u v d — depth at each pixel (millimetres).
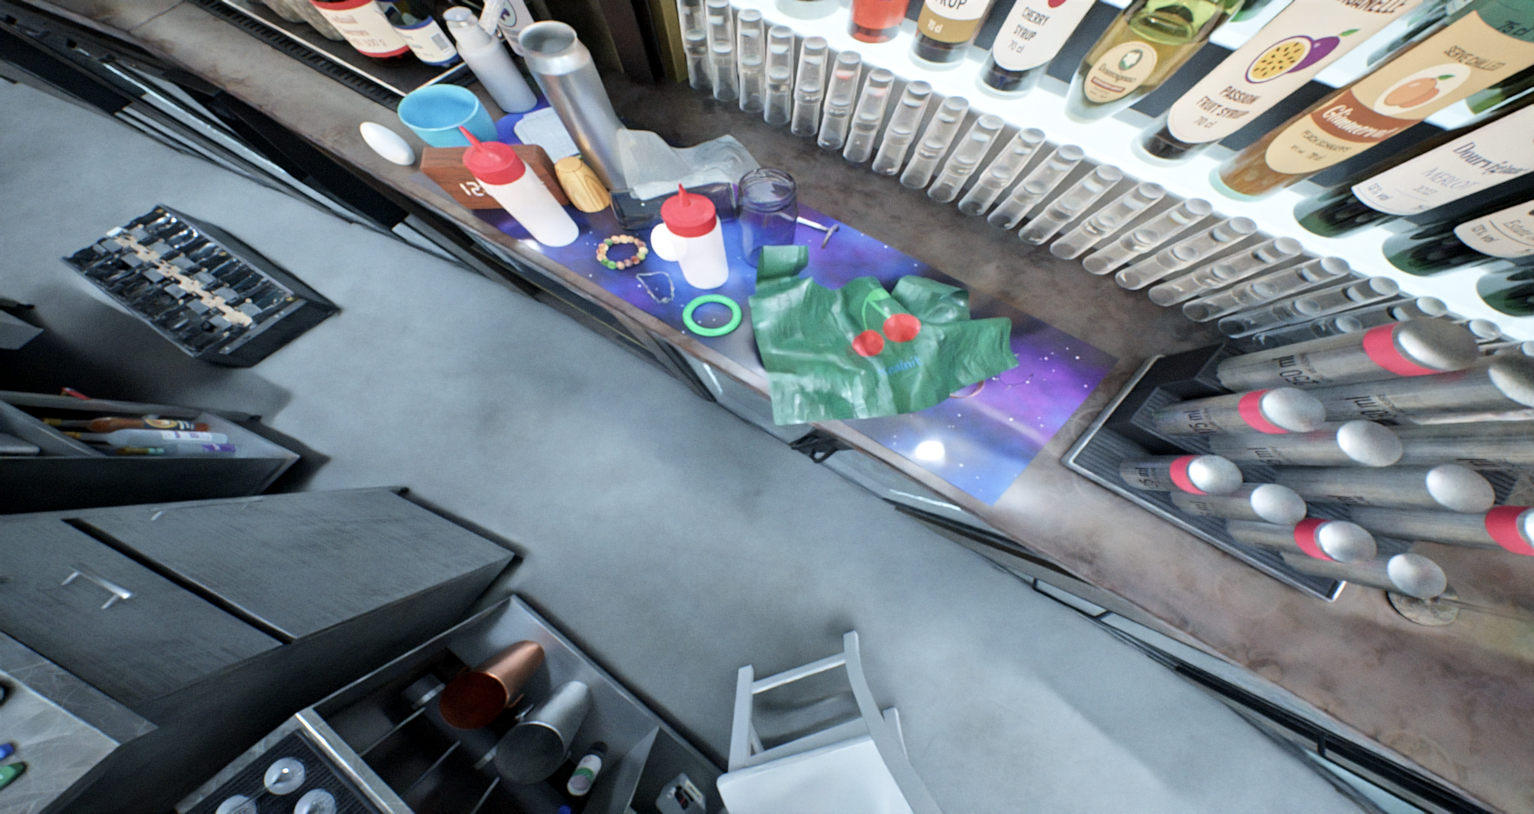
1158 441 377
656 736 1106
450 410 1448
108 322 1533
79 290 1568
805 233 469
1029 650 1254
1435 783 531
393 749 921
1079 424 412
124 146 1753
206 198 1684
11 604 527
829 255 461
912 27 416
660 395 1467
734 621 1272
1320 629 363
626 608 1280
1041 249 467
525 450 1411
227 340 1368
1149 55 303
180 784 639
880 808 779
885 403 413
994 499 390
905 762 730
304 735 638
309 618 697
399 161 479
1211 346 369
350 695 800
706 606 1283
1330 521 319
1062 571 605
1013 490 395
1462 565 378
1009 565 938
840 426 411
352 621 746
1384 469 301
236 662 575
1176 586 372
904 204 483
